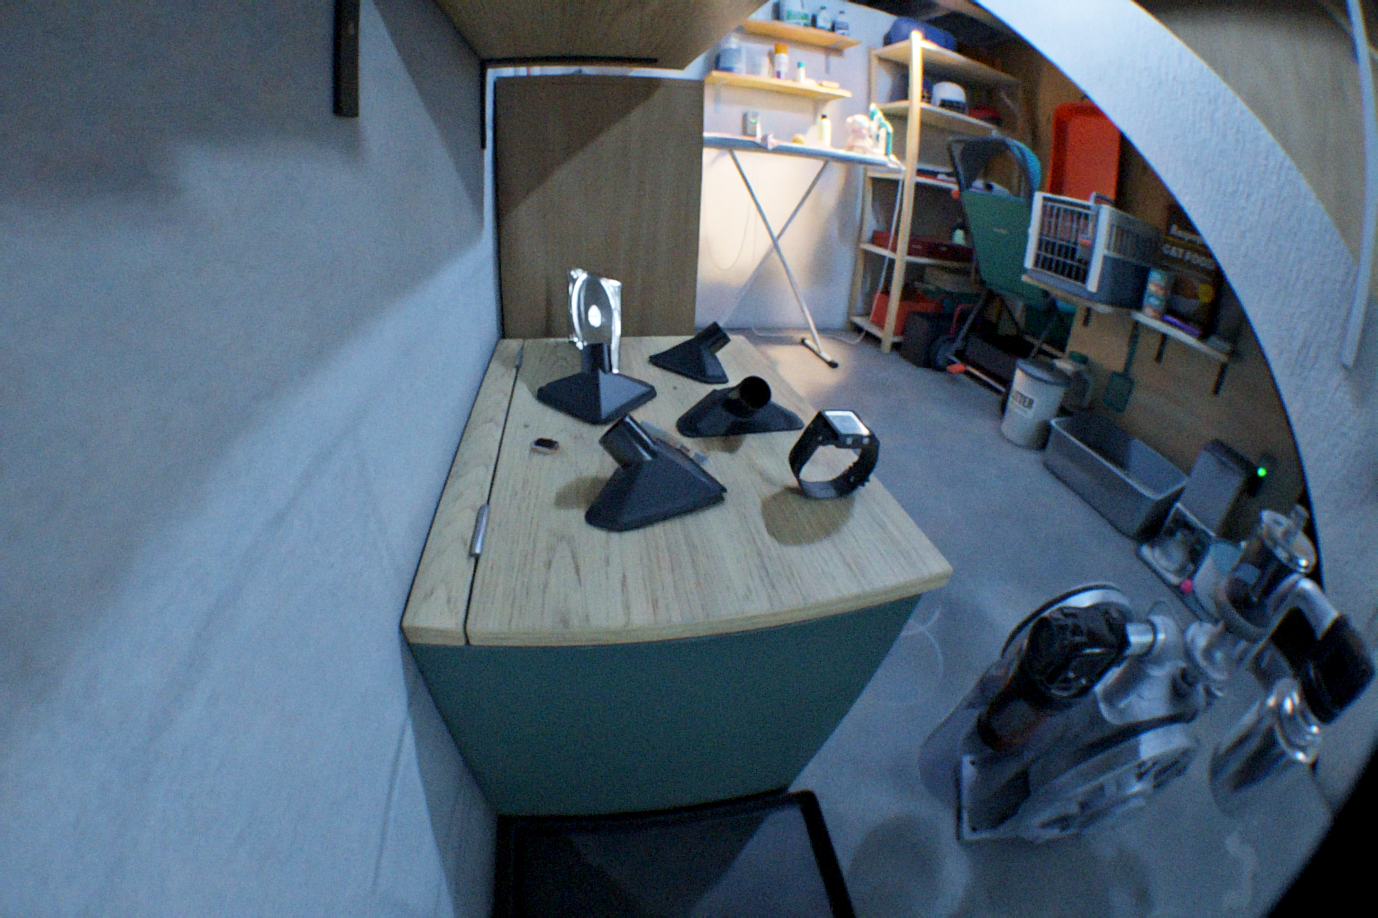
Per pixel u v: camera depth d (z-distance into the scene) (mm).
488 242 715
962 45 1613
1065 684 253
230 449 139
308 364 200
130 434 91
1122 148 1160
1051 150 1510
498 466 463
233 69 121
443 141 429
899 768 476
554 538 370
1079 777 225
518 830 431
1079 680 246
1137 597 602
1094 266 889
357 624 223
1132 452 975
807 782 490
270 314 168
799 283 2316
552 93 709
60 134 57
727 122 1995
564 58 582
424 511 370
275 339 172
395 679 260
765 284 2308
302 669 161
